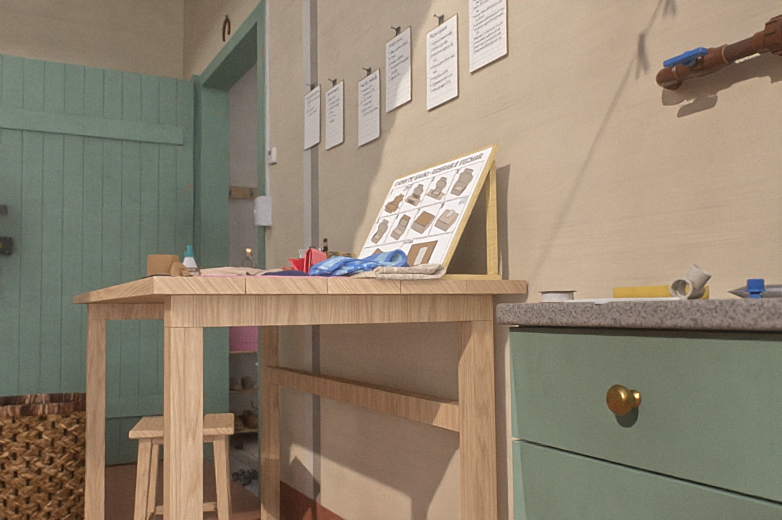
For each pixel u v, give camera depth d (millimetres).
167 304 1207
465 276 1440
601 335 848
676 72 1104
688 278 836
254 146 4615
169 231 3818
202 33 4002
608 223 1278
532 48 1473
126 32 4281
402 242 1622
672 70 1107
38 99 3556
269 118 2947
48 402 2728
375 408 1838
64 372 3534
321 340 2422
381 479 2022
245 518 2693
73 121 3611
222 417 2275
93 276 3625
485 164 1477
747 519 678
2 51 3959
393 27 2008
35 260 3504
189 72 4274
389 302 1378
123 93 3750
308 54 2575
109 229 3675
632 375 805
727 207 1068
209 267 3925
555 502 912
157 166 3809
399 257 1477
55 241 3552
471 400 1462
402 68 1944
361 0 2194
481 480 1452
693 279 832
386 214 1789
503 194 1549
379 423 2039
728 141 1069
